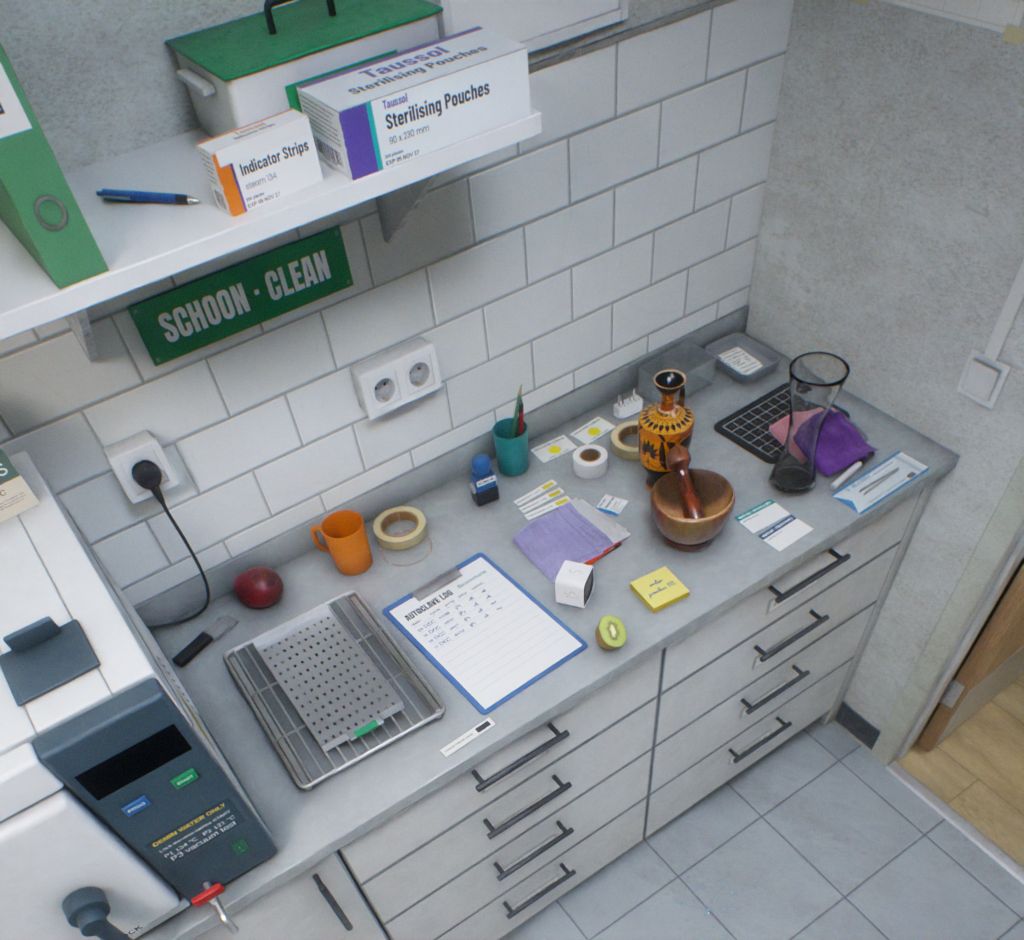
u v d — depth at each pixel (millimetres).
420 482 1610
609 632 1349
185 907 1145
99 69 946
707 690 1680
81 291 832
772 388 1741
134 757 905
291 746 1277
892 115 1357
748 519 1523
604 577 1470
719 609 1427
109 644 910
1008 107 1216
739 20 1357
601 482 1614
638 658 1376
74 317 974
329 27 936
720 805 2222
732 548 1486
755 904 2059
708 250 1650
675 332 1749
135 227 891
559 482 1624
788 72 1466
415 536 1540
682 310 1719
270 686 1348
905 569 1843
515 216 1360
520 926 2074
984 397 1468
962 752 2256
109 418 1203
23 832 868
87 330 997
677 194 1517
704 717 1767
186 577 1458
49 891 949
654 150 1428
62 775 864
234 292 1182
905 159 1377
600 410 1744
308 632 1407
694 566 1468
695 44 1341
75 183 969
